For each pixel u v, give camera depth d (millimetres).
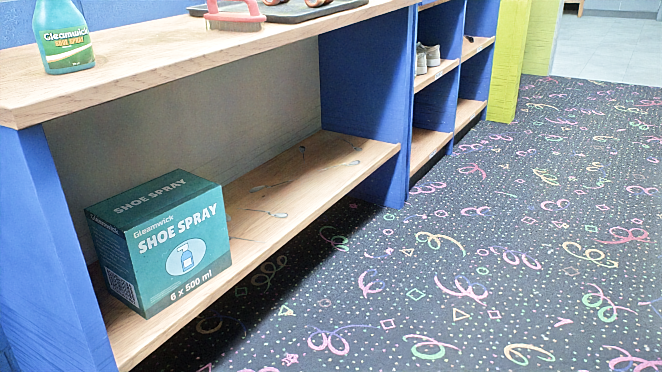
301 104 2012
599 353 1397
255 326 1531
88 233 1311
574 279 1689
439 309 1576
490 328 1495
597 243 1873
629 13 6023
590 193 2217
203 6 1420
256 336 1493
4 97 726
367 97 1994
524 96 3479
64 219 819
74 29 823
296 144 2040
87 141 1249
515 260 1793
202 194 1165
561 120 3039
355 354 1419
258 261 1336
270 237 1428
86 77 815
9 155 767
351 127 2096
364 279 1720
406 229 1996
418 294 1643
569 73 3971
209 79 1554
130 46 1031
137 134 1372
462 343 1445
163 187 1201
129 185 1387
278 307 1605
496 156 2597
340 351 1431
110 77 811
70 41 824
